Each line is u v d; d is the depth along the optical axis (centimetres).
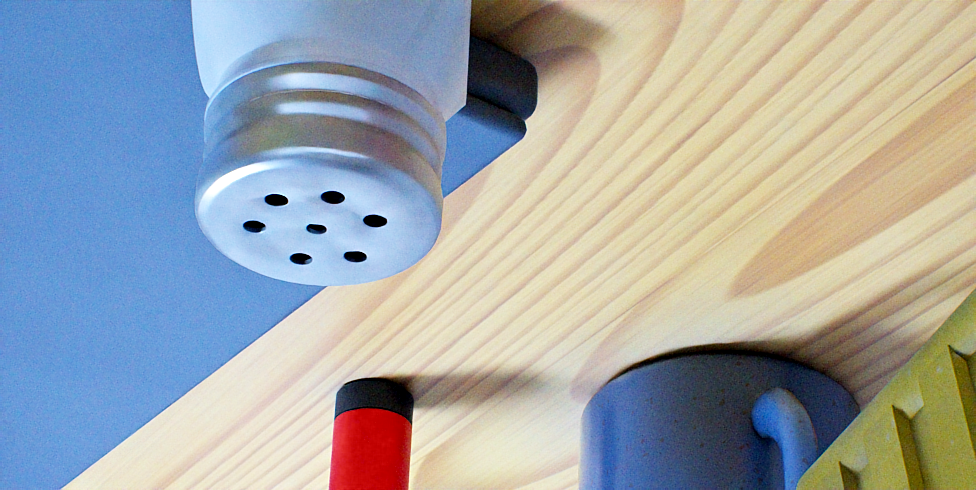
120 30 41.7
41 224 48.1
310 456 63.5
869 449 11.4
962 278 53.3
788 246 52.3
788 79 46.3
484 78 44.5
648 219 51.5
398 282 54.5
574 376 58.5
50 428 57.2
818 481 11.8
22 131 44.9
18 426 57.2
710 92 46.9
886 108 47.1
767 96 46.9
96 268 49.8
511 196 50.8
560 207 51.2
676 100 47.2
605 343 56.8
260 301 50.8
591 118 47.9
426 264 53.7
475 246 52.8
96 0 40.9
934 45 45.0
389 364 58.3
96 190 46.8
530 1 44.4
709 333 56.2
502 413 60.6
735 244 52.3
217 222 34.0
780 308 54.9
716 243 52.3
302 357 58.2
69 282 50.4
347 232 34.1
